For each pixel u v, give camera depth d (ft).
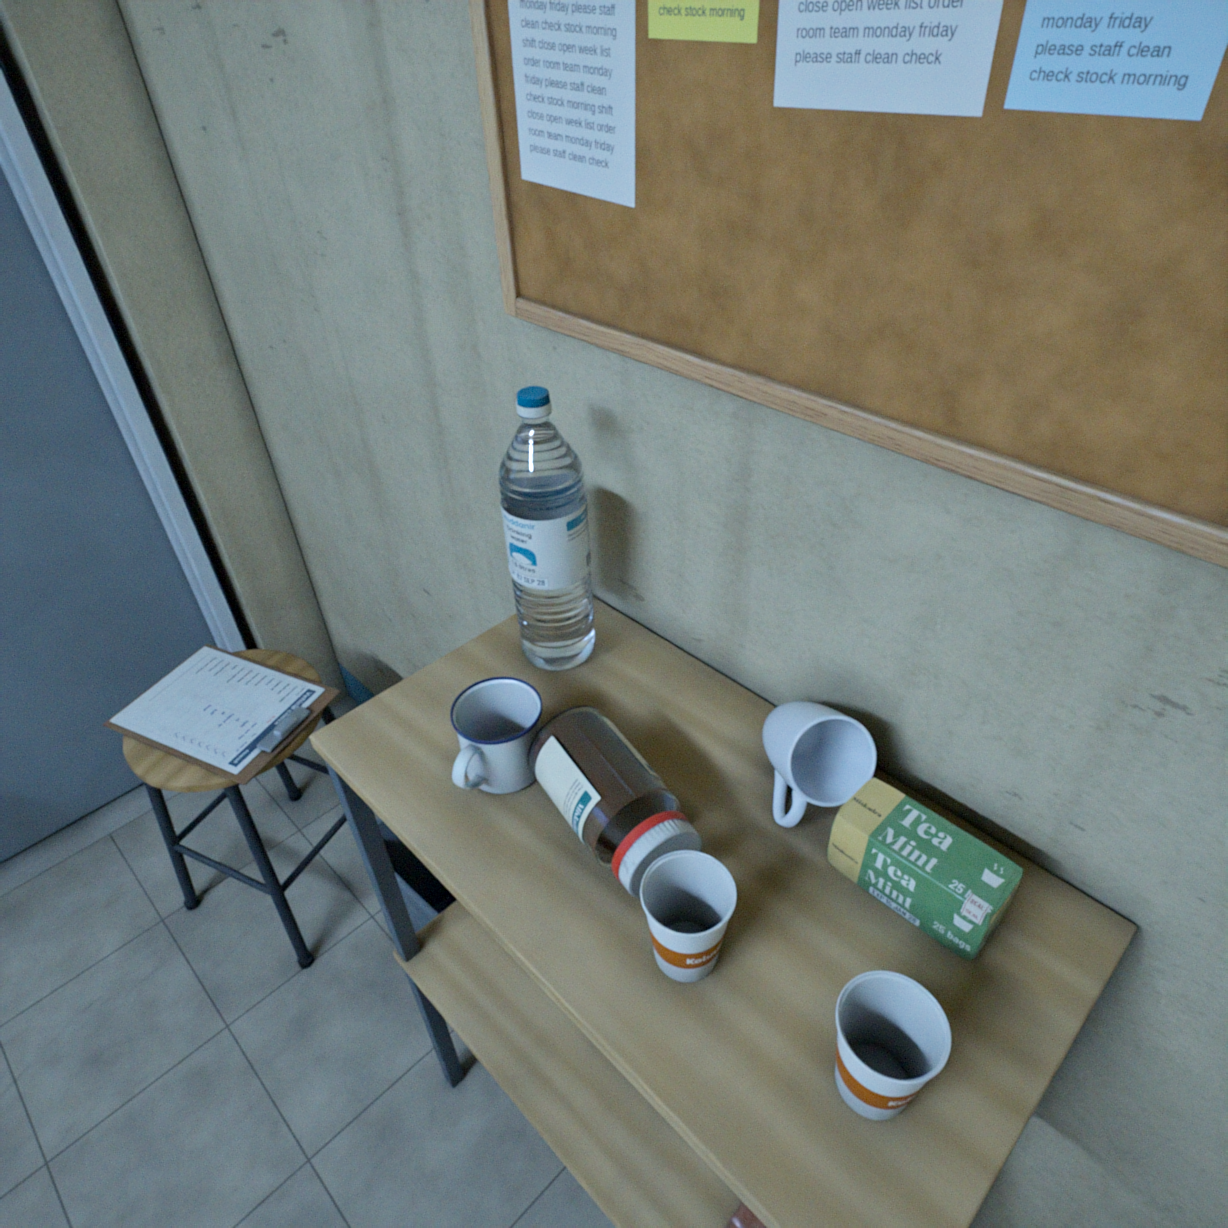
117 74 4.215
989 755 2.355
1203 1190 2.550
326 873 5.712
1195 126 1.372
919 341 1.883
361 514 4.952
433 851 2.499
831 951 2.211
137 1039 4.880
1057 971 2.149
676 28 1.953
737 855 2.452
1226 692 1.803
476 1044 3.460
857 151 1.785
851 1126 1.886
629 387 2.724
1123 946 2.197
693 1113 1.918
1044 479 1.797
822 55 1.741
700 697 2.970
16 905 5.606
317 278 3.949
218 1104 4.587
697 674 3.064
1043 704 2.148
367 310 3.745
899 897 2.245
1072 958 2.175
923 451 1.975
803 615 2.633
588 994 2.142
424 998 3.986
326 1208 4.190
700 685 3.018
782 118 1.872
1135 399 1.622
